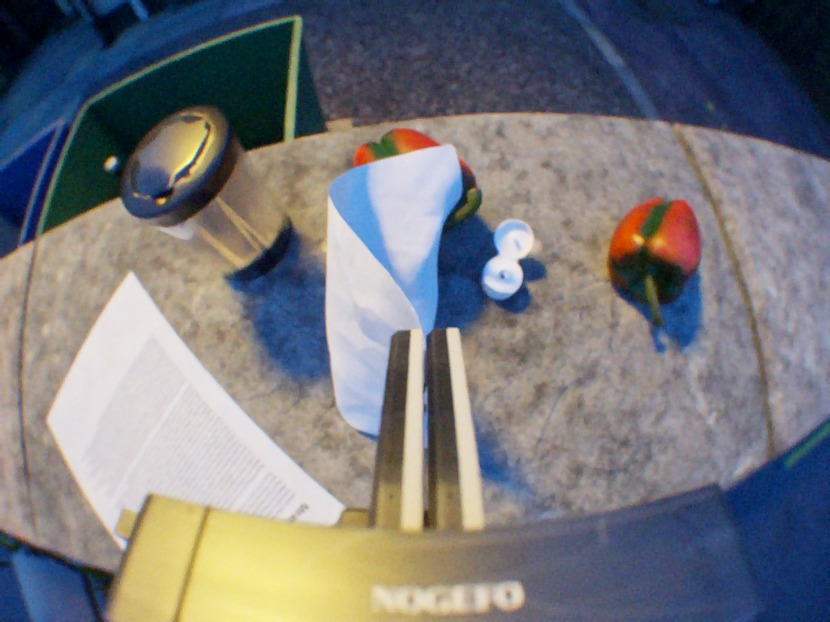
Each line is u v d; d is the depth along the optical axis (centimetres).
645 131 30.0
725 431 22.8
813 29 123.7
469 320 25.3
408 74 151.6
